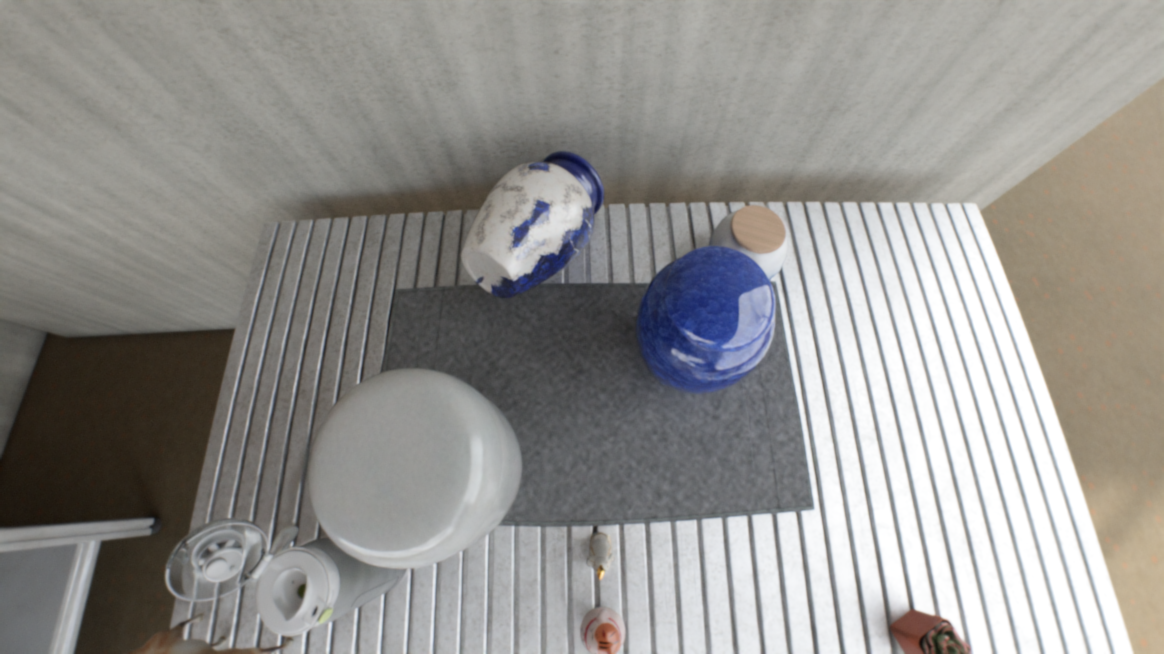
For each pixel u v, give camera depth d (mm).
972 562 581
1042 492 609
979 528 590
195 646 464
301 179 791
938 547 583
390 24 525
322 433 410
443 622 564
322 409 668
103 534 1096
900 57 594
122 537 1148
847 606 561
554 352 693
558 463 634
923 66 608
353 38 537
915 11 527
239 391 680
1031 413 647
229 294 1241
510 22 536
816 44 577
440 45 559
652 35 563
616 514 608
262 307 732
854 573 586
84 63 522
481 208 616
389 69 587
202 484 627
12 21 458
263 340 711
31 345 1462
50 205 788
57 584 995
